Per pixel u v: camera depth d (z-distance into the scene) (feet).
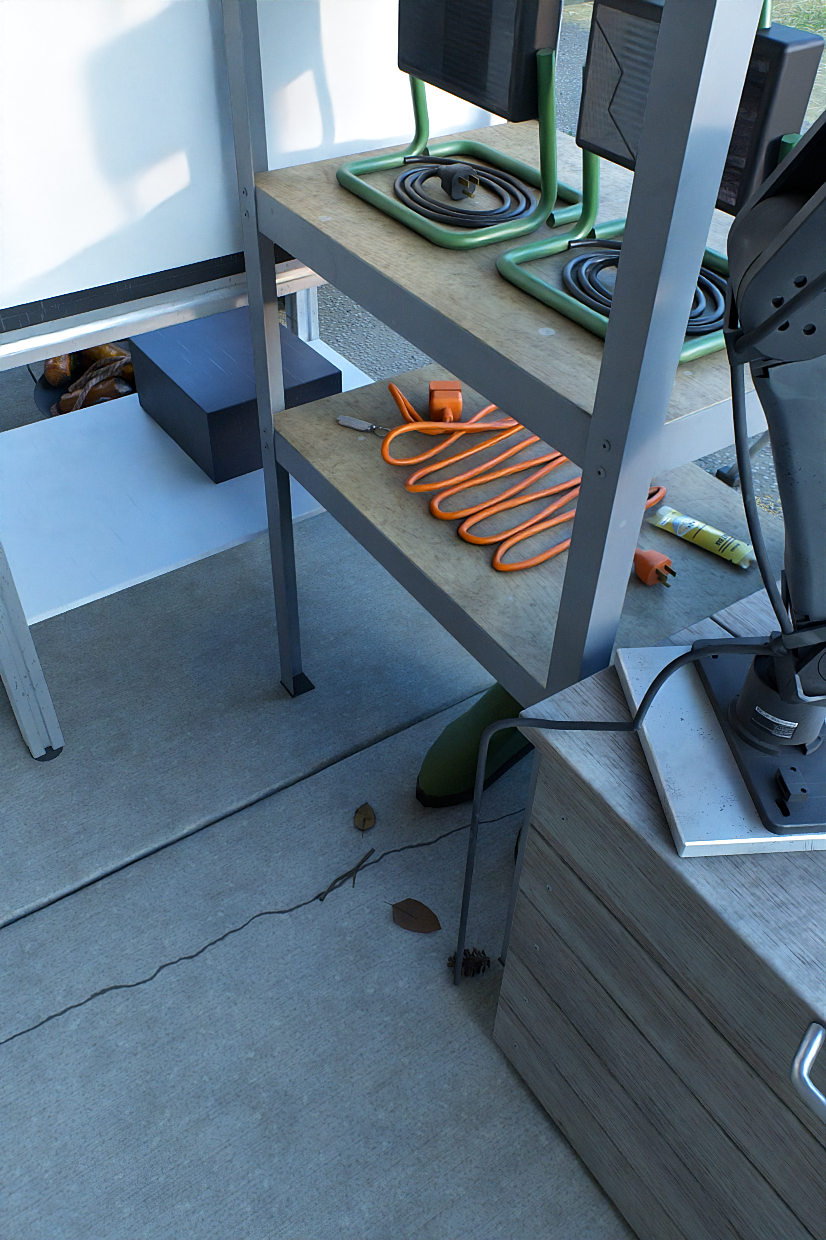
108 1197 3.600
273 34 3.578
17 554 4.981
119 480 5.459
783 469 1.979
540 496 3.914
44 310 3.676
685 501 3.940
